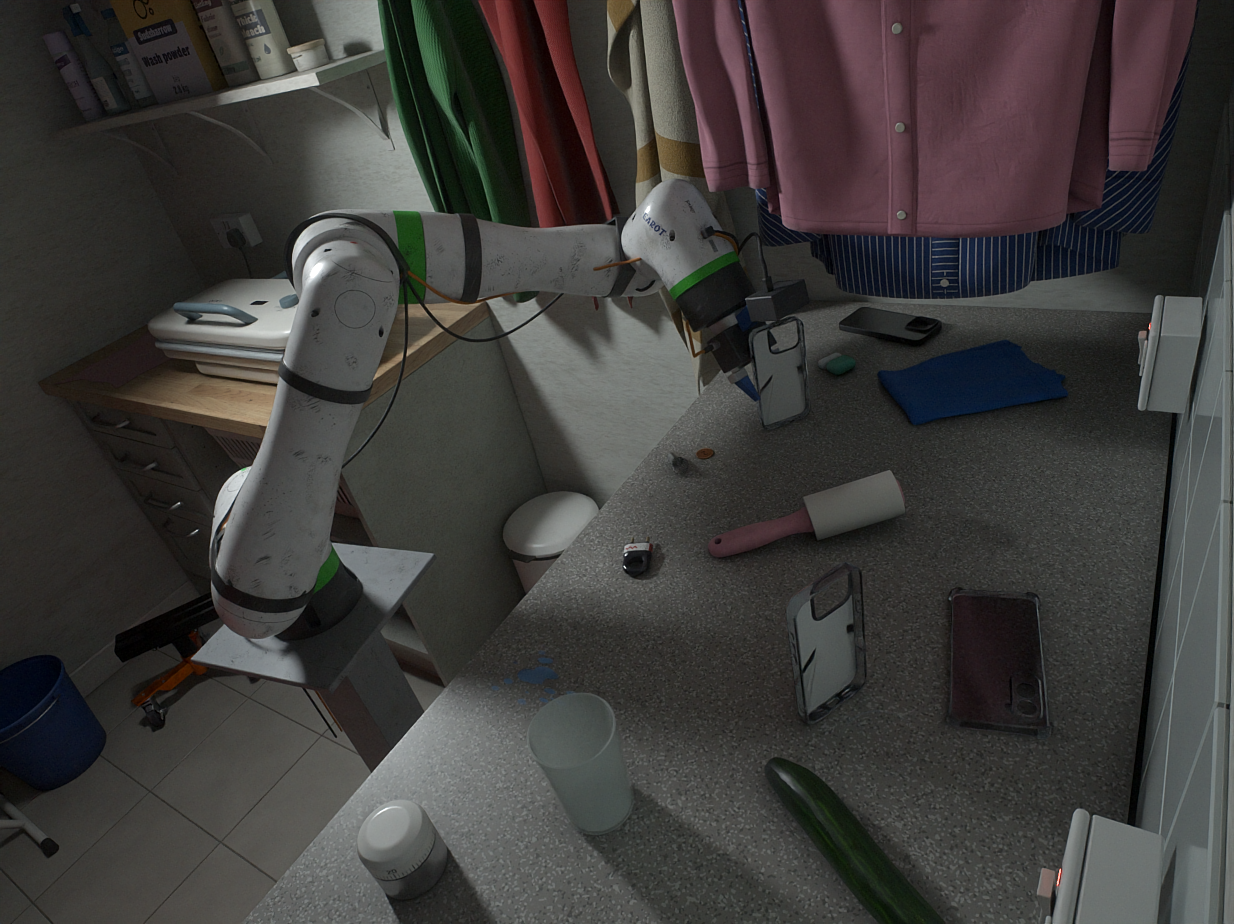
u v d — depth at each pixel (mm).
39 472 2208
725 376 1272
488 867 669
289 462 924
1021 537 845
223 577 975
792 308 991
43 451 2209
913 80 776
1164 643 616
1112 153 726
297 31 1701
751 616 839
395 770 774
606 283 1151
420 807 667
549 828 687
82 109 2017
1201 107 992
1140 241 1117
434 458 1825
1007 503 893
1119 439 940
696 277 1039
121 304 2325
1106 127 737
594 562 967
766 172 916
